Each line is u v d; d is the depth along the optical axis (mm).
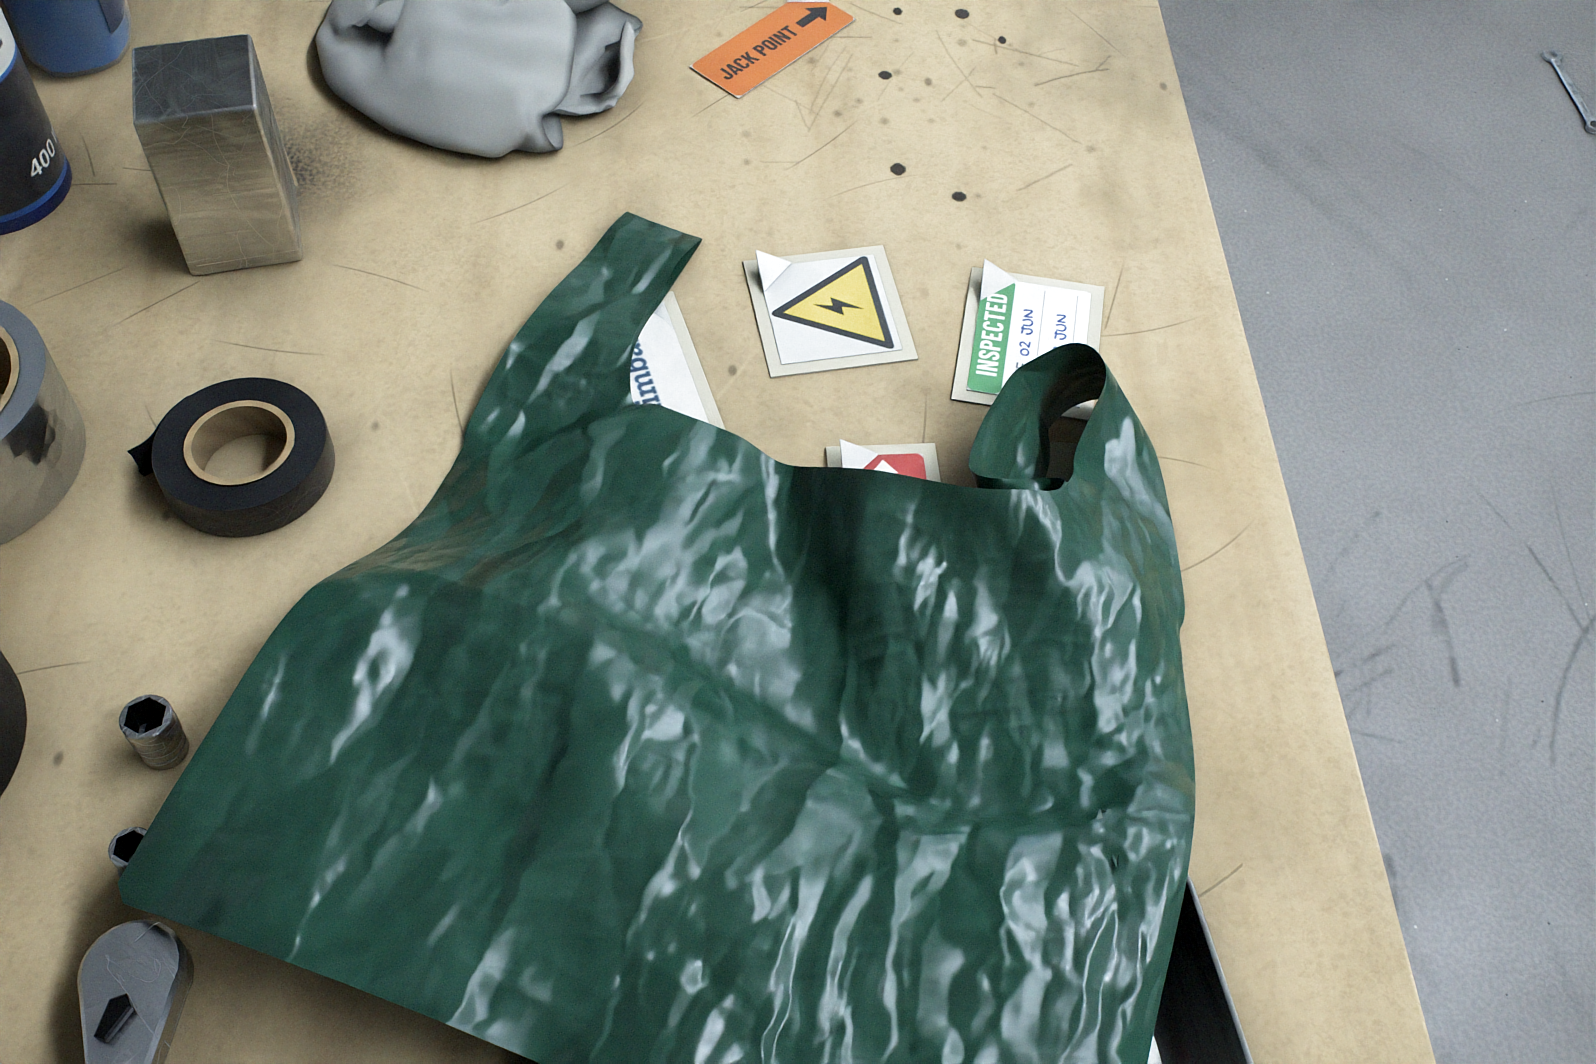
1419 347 1982
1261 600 649
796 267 746
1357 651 1723
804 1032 497
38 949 549
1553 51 2322
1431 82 2278
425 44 780
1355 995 555
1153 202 782
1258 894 575
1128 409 672
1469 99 2259
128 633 623
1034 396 683
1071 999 505
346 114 800
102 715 602
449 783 552
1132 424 672
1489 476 1868
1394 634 1737
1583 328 2010
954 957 510
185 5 845
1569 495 1855
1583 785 1638
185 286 729
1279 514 674
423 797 548
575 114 796
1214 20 2344
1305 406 1921
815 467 651
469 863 532
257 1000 542
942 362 717
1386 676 1706
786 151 794
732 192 776
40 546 645
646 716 559
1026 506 611
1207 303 744
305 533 653
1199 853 584
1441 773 1641
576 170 782
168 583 637
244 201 705
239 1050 532
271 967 548
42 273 731
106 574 638
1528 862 1587
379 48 799
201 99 668
